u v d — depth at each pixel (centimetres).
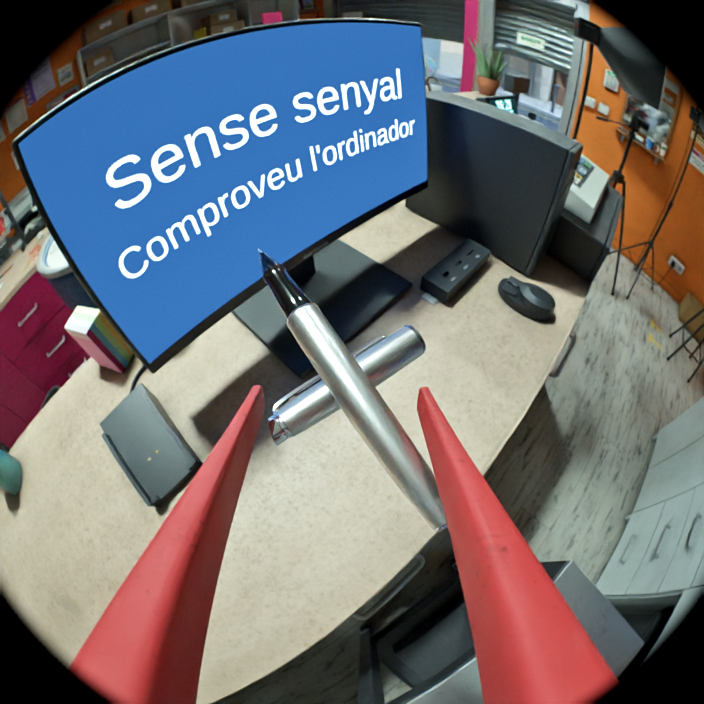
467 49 178.0
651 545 66.5
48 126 11.8
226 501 7.3
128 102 16.5
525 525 111.2
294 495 36.7
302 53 24.3
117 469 37.6
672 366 145.9
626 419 131.4
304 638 26.6
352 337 48.9
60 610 21.8
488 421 40.9
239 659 24.2
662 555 55.5
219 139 25.6
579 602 33.0
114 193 21.0
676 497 69.6
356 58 28.7
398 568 31.5
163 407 43.3
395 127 40.6
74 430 40.6
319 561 32.3
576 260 53.7
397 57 31.9
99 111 15.0
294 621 27.9
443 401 42.8
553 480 120.4
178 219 27.7
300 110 29.5
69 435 40.1
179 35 154.8
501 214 50.4
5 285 79.0
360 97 33.3
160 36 140.1
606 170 173.1
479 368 45.3
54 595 23.2
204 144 24.9
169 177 24.4
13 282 78.4
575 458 124.5
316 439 40.6
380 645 73.7
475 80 202.2
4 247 85.1
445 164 51.6
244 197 31.9
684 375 141.0
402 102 38.2
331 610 28.8
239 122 25.8
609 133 147.8
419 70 35.8
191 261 31.5
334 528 34.5
